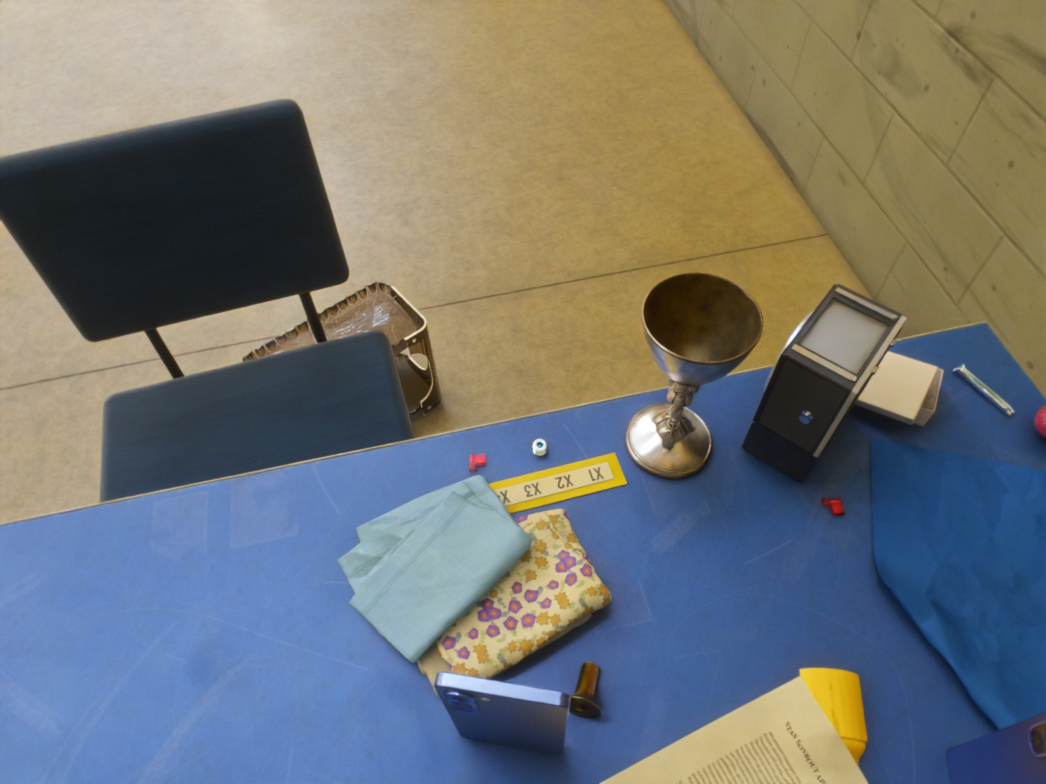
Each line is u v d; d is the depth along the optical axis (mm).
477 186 2040
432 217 1969
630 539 626
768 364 1655
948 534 620
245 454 1002
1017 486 645
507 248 1893
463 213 1976
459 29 2537
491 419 1586
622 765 524
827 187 1855
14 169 799
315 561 621
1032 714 527
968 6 1293
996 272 1360
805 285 1793
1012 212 1295
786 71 1930
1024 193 1260
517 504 646
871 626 578
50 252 878
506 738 509
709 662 565
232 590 608
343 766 528
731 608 589
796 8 1823
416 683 561
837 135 1767
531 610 573
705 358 588
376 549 621
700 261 1849
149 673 570
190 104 2315
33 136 2242
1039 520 625
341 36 2531
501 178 2058
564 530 622
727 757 525
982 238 1378
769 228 1914
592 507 645
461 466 672
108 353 1721
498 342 1711
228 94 2341
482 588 571
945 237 1475
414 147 2151
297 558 623
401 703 553
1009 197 1294
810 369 545
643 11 2581
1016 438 674
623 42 2462
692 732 536
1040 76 1179
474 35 2511
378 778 523
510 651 555
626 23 2535
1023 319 1319
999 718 522
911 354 735
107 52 2519
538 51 2441
